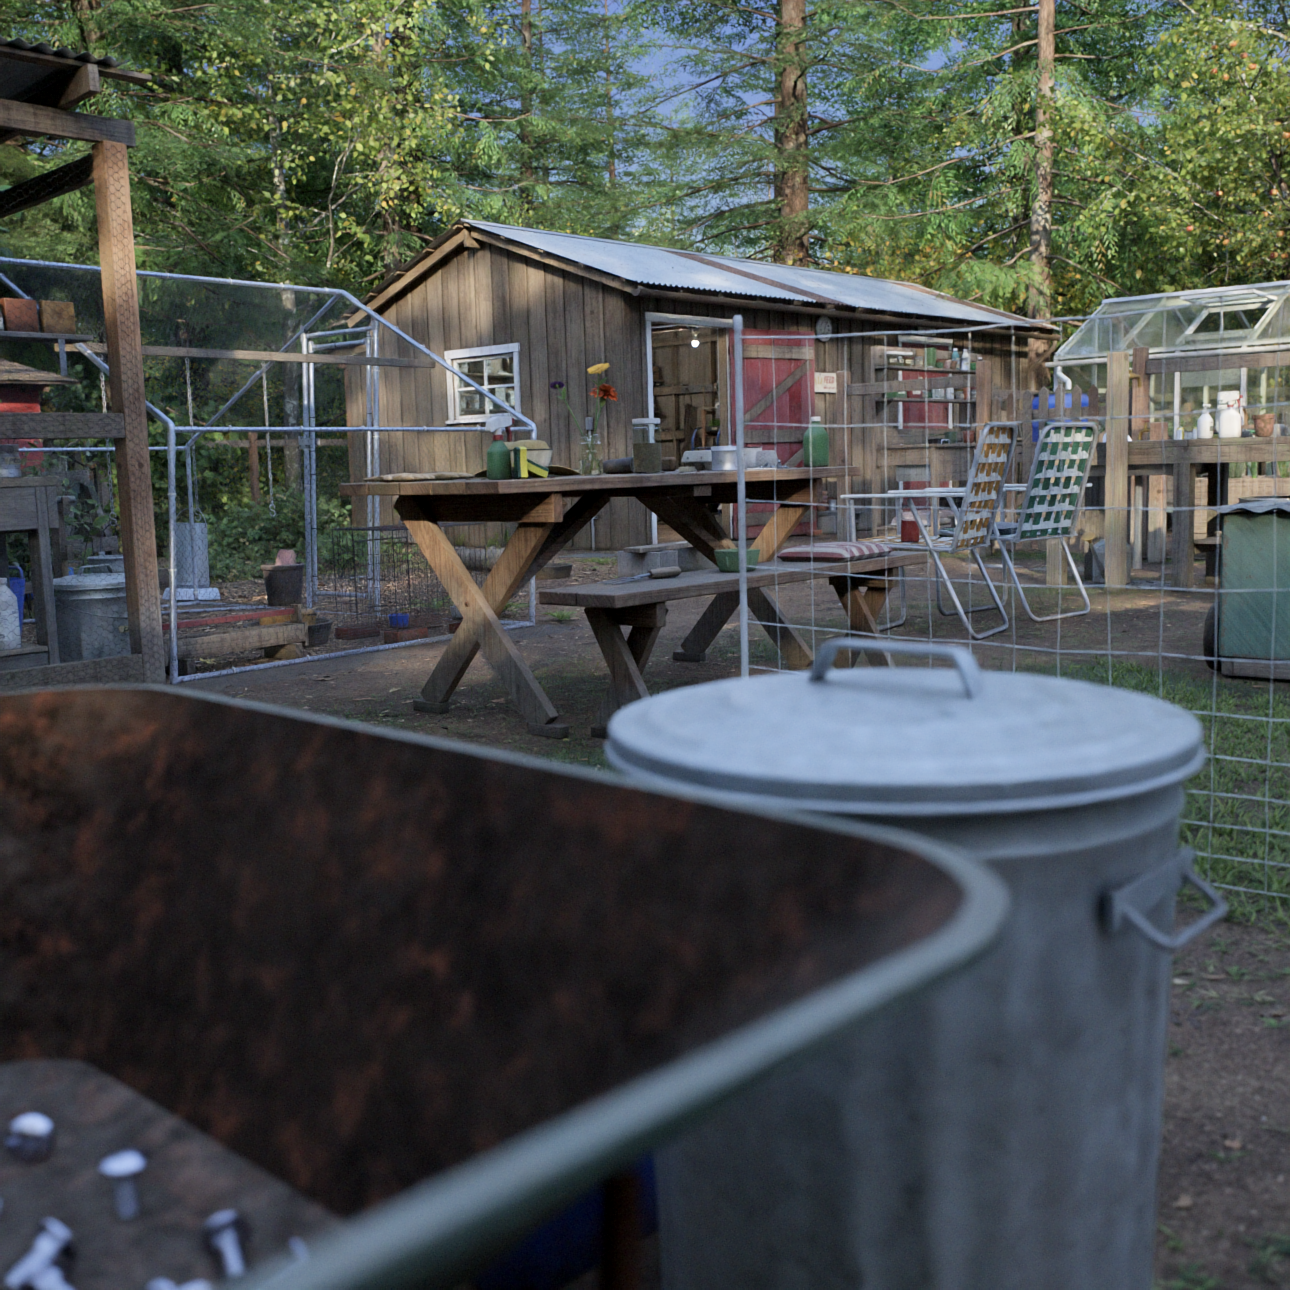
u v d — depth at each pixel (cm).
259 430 555.5
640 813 74.3
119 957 104.3
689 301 1226.5
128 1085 98.3
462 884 81.9
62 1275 74.1
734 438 1335.7
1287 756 342.5
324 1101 84.1
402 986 82.6
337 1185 81.2
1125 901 94.4
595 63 4170.0
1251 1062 178.7
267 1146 86.4
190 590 886.9
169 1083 95.2
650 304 1242.5
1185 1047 183.8
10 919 106.9
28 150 1716.0
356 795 91.5
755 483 514.0
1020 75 1781.0
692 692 120.9
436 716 445.4
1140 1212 103.4
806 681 116.2
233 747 103.4
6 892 107.6
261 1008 91.0
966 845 90.6
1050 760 92.1
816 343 1436.5
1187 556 750.8
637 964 71.1
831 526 1411.1
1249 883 250.1
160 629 518.9
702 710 109.4
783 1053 41.6
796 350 1370.5
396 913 85.0
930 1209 94.8
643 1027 69.5
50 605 496.8
